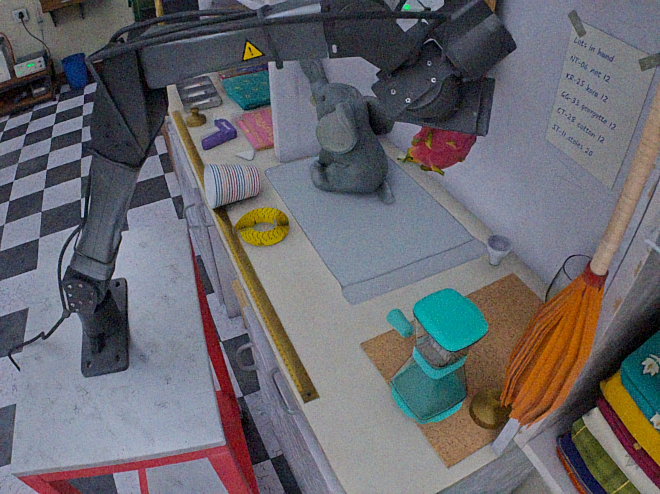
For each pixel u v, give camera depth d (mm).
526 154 745
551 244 748
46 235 2126
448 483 524
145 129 419
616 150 562
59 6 3127
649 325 452
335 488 692
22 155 2802
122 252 805
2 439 1275
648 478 330
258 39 374
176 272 766
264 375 1013
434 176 1036
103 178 460
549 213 733
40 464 487
